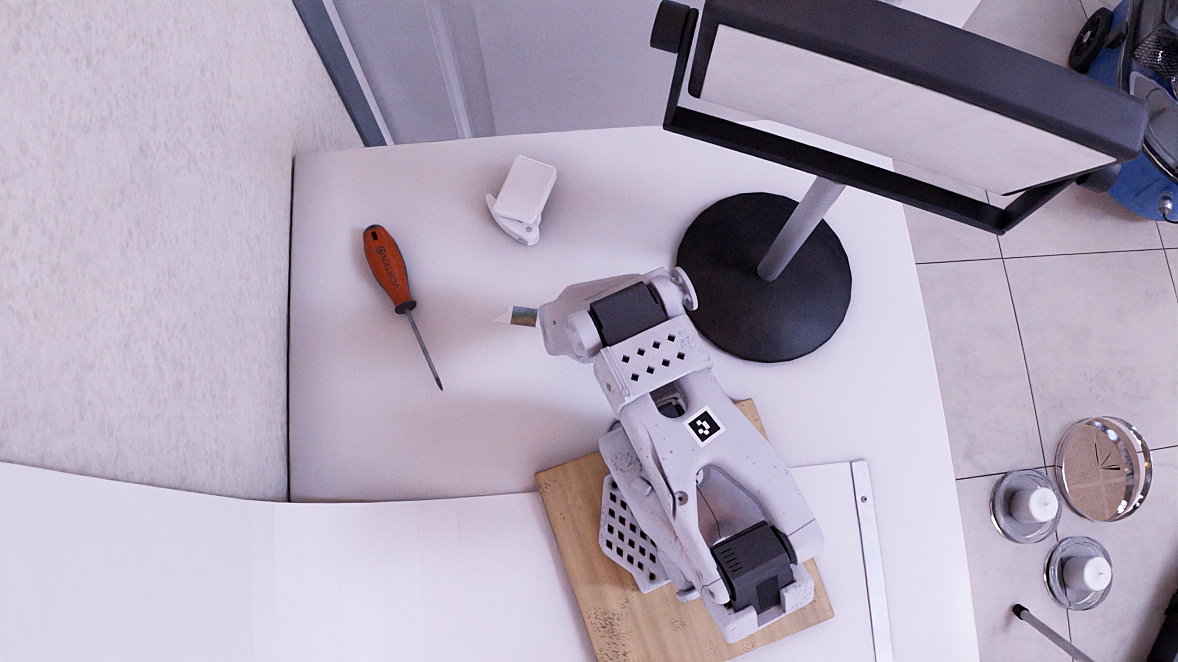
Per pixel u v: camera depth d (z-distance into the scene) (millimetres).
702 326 602
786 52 309
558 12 886
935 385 602
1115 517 1438
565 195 637
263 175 575
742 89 379
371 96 981
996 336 1534
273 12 607
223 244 493
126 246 368
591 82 1036
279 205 608
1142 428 1489
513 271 620
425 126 1115
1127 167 1448
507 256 623
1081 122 287
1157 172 1389
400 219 629
